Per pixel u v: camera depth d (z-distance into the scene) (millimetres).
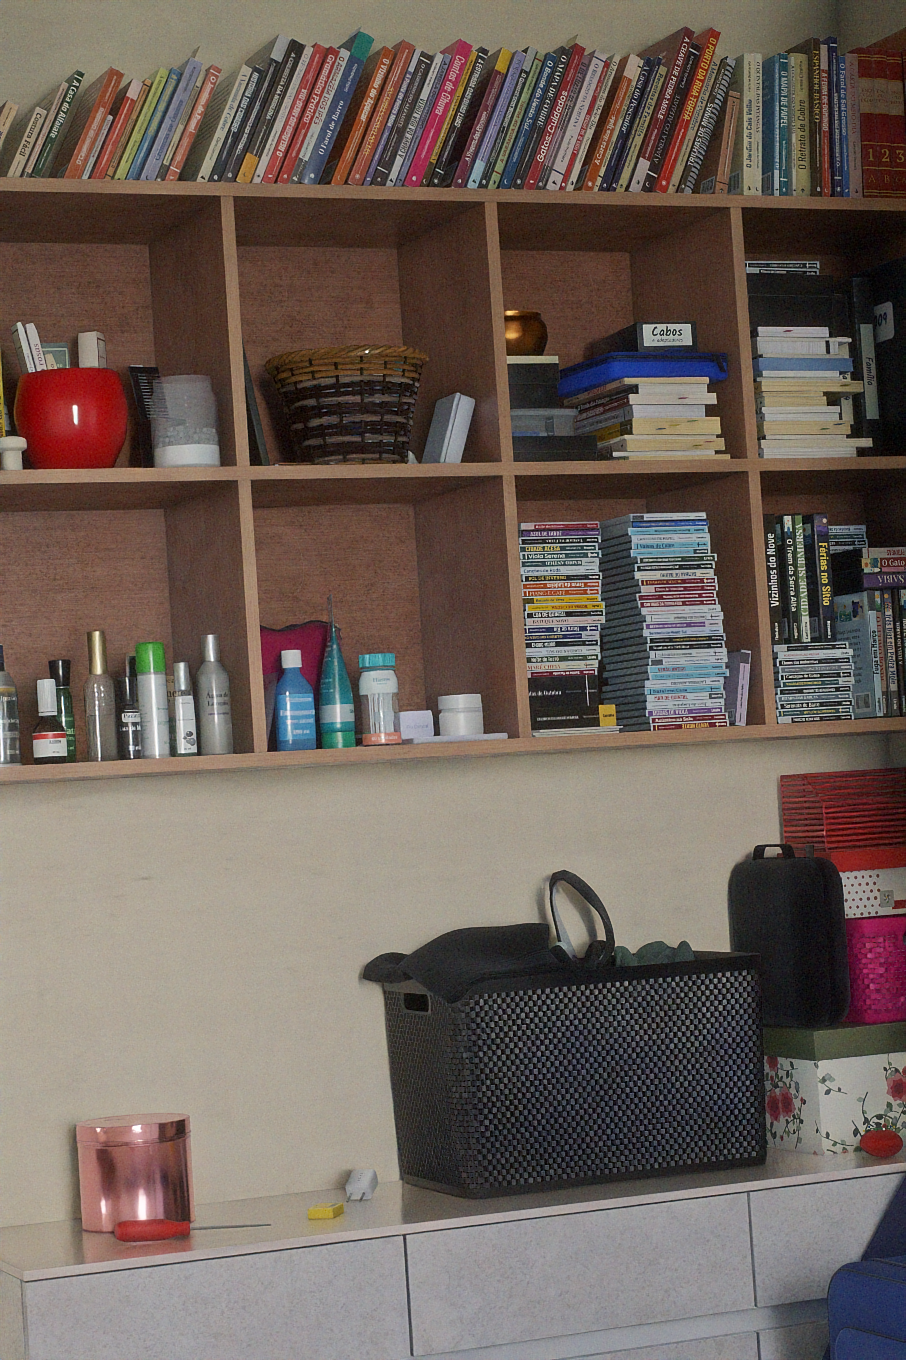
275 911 4264
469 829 4390
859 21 4670
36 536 4158
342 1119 4283
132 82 3984
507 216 4211
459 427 4138
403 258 4377
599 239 4431
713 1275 4018
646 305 4503
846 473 4351
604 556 4252
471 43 4474
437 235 4256
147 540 4221
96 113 3974
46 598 4158
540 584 4144
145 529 4221
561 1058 4099
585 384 4256
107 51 4249
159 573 4225
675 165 4237
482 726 4088
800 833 4491
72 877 4151
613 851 4479
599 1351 3991
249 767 3965
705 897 4535
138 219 4067
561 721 4111
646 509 4532
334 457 4050
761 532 4233
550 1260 3926
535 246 4454
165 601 4225
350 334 4363
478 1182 4050
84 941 4151
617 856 4481
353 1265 3819
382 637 4351
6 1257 3783
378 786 4338
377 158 4064
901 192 4384
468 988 4026
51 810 4145
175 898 4207
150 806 4201
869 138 4365
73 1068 4133
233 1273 3756
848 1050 4301
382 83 4079
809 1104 4305
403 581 4370
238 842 4249
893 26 4579
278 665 4061
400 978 4137
